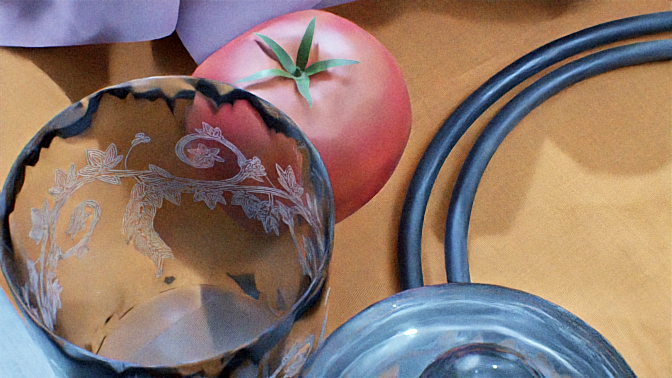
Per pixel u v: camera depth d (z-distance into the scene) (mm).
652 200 431
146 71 455
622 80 453
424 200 425
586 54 458
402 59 457
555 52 450
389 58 402
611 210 430
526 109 441
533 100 442
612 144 441
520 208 430
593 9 466
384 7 467
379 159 397
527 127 444
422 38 461
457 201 424
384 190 433
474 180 428
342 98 387
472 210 430
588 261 421
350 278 419
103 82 453
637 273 419
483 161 431
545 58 449
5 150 441
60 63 456
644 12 466
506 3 468
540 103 445
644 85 452
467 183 427
